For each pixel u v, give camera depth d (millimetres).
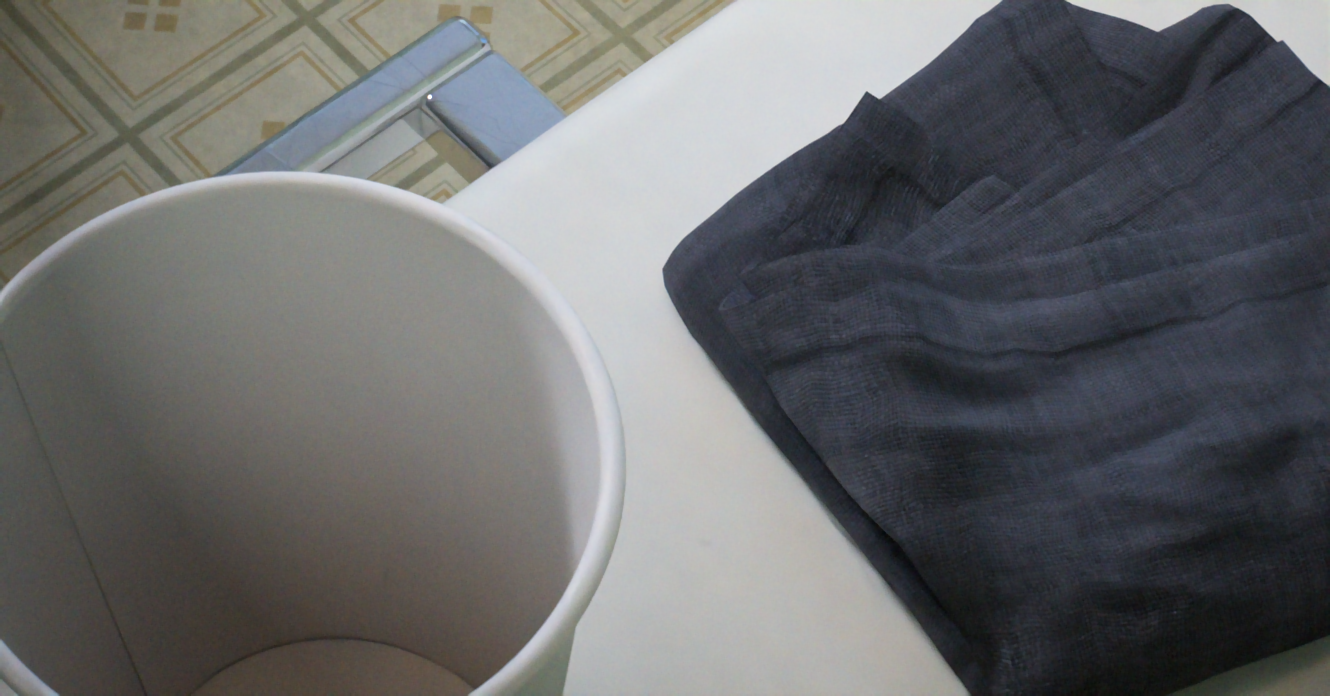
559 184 577
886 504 513
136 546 471
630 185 578
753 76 595
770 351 528
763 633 525
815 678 520
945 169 572
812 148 568
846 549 535
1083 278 556
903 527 511
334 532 491
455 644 502
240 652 505
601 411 418
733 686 518
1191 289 556
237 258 445
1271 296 557
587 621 523
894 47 602
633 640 522
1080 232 564
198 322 451
